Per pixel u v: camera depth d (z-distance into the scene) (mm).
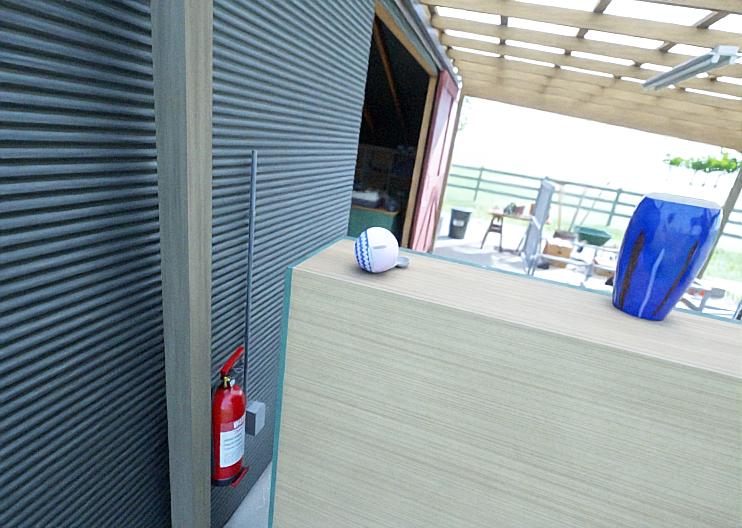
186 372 1129
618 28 2532
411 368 1059
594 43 3078
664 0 1971
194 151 943
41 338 845
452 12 3383
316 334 1123
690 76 2835
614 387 908
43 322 842
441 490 1141
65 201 827
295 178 1795
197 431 1224
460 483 1114
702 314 1180
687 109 4443
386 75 5381
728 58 2403
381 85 5668
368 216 5371
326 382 1160
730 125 4834
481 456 1068
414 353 1043
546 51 3691
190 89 888
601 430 946
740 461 869
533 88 5363
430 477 1140
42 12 711
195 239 1017
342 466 1233
